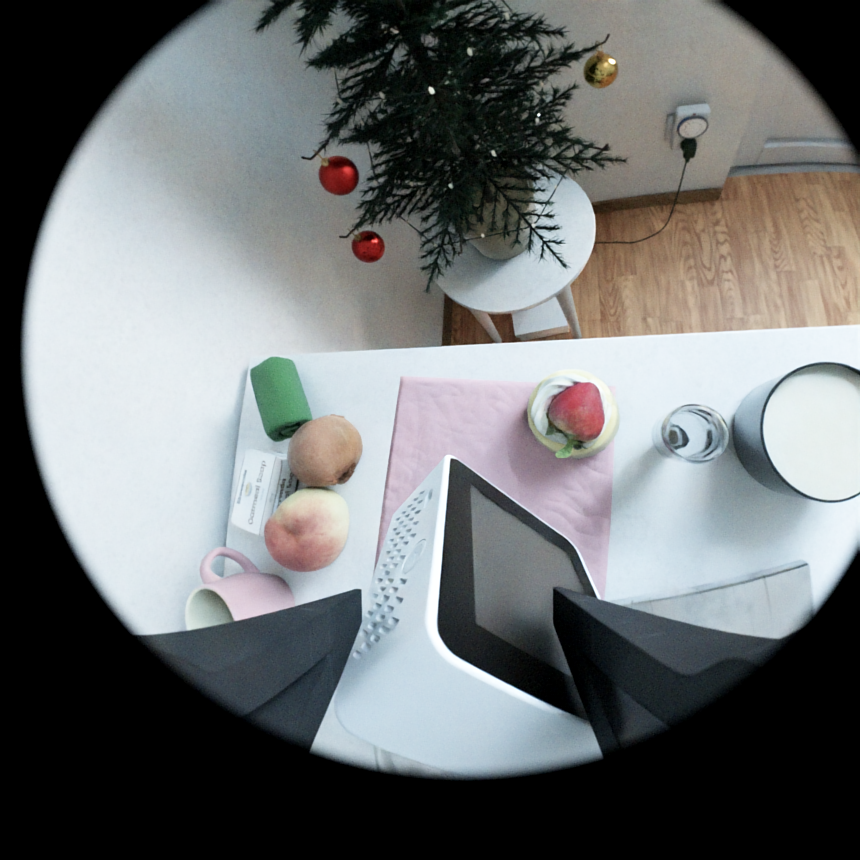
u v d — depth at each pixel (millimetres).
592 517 321
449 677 62
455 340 1237
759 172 1045
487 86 444
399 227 968
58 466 288
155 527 378
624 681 54
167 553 386
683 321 1024
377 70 378
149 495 377
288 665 58
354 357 444
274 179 575
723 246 1034
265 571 412
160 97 388
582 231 739
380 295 866
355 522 392
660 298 1060
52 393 291
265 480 402
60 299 302
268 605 346
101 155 329
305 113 641
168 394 410
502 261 779
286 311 596
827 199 958
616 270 1121
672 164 963
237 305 508
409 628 69
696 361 325
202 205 457
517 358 379
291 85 605
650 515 307
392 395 415
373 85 388
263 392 407
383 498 388
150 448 384
